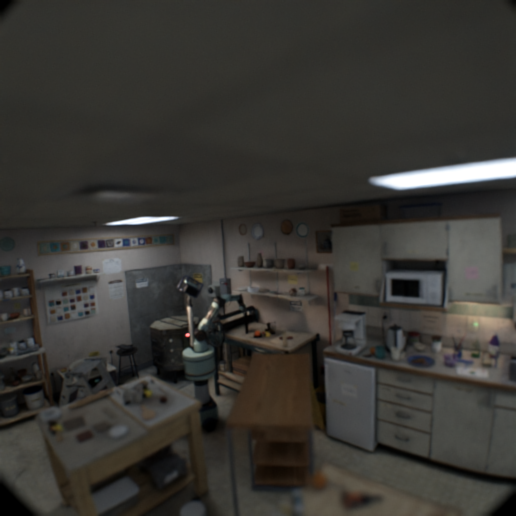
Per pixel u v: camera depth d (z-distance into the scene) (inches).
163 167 41.55
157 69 16.80
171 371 184.94
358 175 57.50
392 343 107.62
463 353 100.32
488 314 97.92
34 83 16.26
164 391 96.18
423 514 43.38
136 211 99.98
